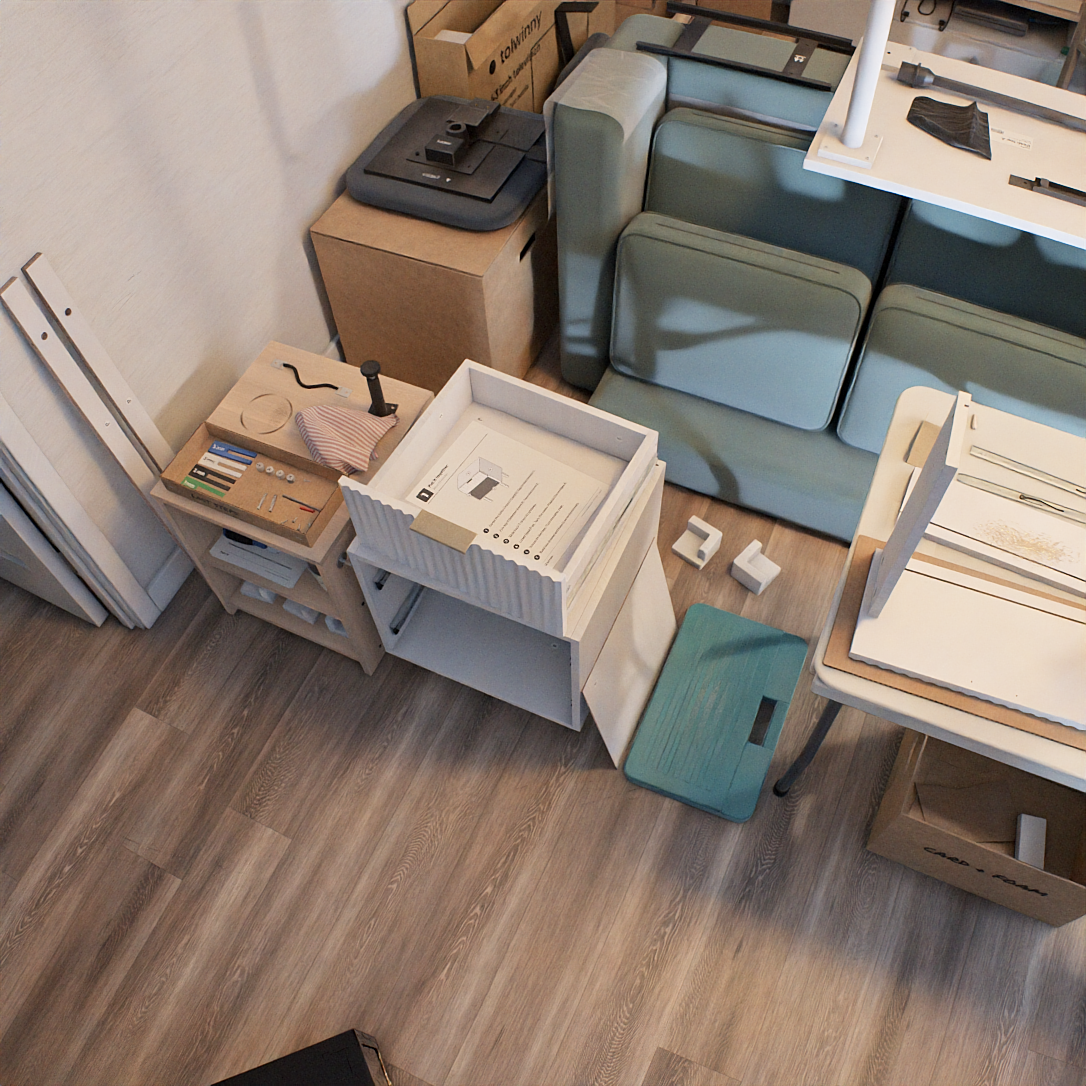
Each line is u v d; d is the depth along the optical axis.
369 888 1.898
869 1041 1.692
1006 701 1.254
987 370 1.864
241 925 1.863
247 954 1.832
